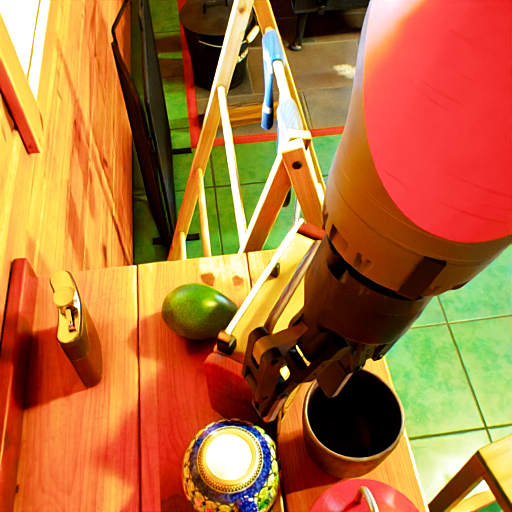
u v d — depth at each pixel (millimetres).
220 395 620
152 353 724
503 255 1870
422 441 1520
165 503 621
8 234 749
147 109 1377
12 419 639
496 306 1759
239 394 590
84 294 775
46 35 983
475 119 223
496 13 199
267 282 623
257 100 2188
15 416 649
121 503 621
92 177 1346
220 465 542
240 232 1028
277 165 823
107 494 627
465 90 218
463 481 928
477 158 234
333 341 382
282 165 820
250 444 552
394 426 574
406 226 275
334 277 338
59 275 657
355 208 292
